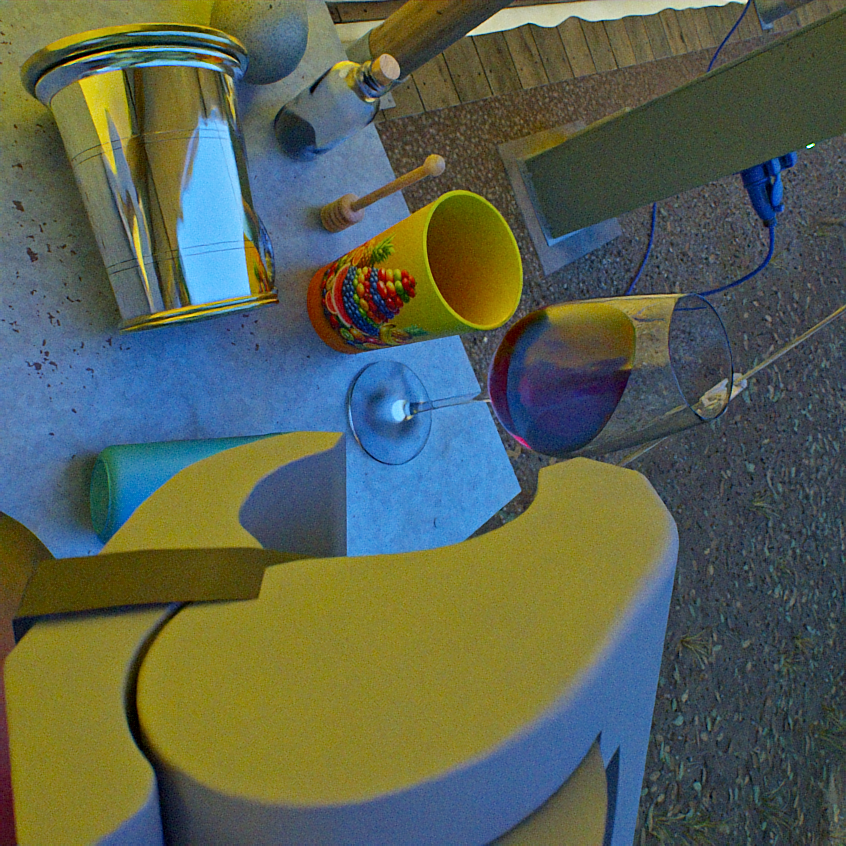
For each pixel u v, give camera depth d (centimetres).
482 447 57.8
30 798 6.4
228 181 35.5
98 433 38.4
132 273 34.7
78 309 38.5
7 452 35.4
